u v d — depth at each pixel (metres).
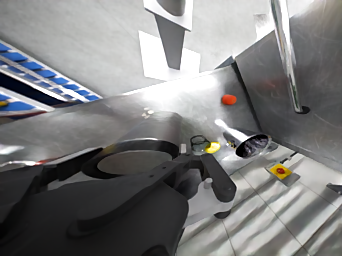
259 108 0.475
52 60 0.609
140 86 0.861
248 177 0.499
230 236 0.326
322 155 0.408
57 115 0.230
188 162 0.088
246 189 0.449
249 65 0.316
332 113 0.246
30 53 0.567
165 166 0.063
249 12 0.934
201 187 0.058
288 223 0.317
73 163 0.070
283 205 0.361
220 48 0.983
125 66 0.759
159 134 0.114
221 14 0.851
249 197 0.416
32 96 0.472
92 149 0.085
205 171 0.073
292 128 0.411
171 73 0.902
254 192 0.428
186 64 0.917
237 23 0.937
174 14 0.319
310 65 0.203
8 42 0.525
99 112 0.260
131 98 0.274
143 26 0.697
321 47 0.172
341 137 0.280
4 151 0.223
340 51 0.160
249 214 0.365
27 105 0.314
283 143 0.581
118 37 0.674
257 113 0.530
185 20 0.340
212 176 0.062
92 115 0.257
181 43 0.473
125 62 0.748
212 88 0.364
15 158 0.236
